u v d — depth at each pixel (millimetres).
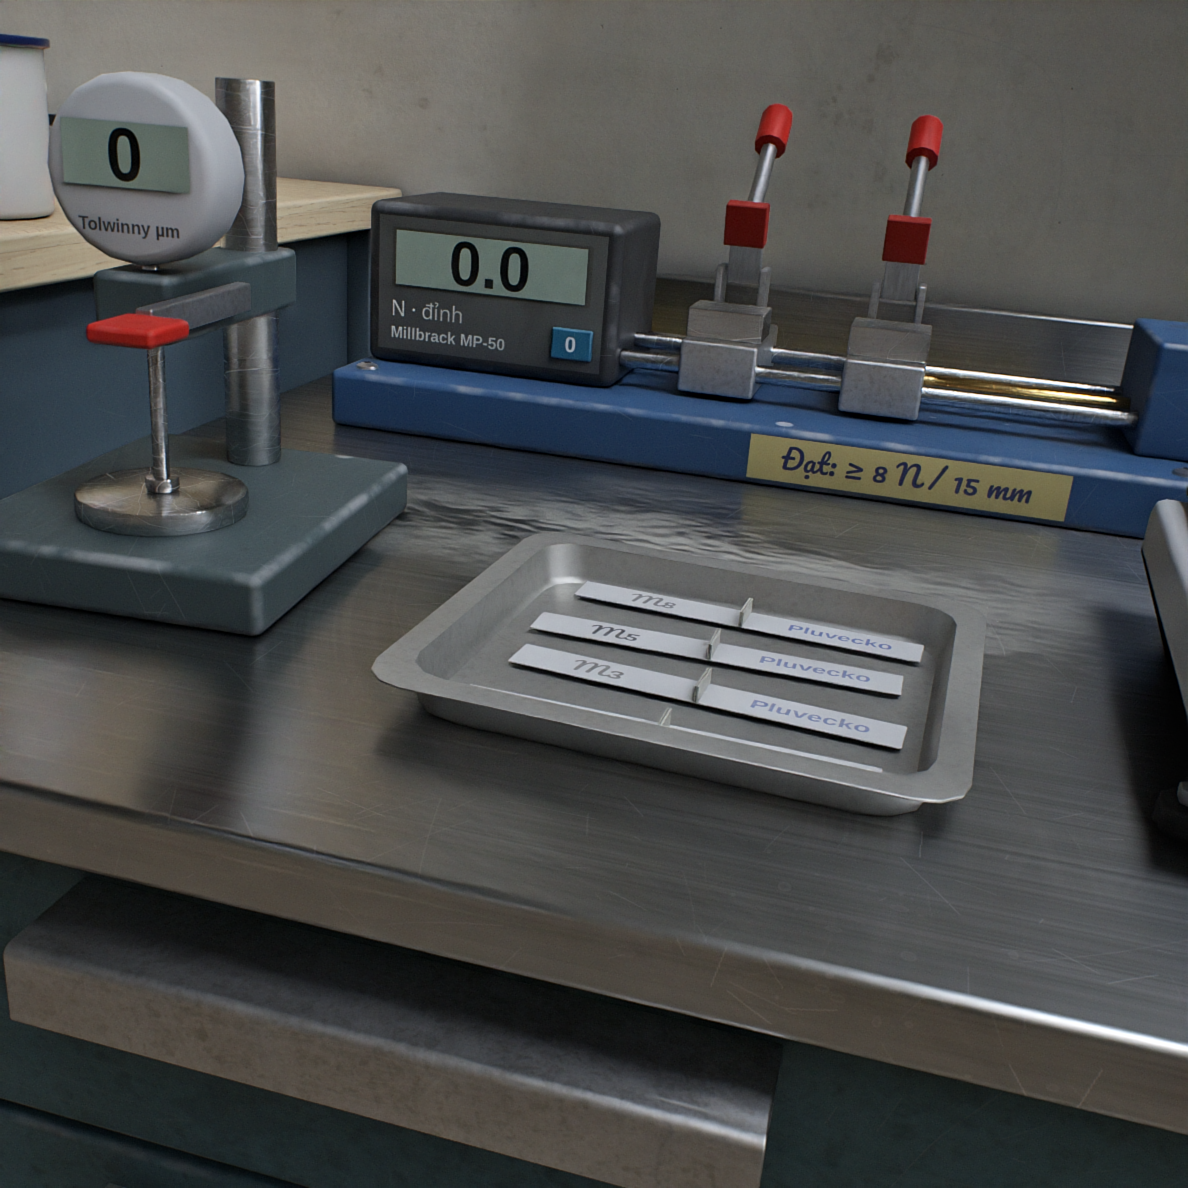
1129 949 289
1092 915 301
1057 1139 303
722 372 654
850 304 869
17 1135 404
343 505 480
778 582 459
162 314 397
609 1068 303
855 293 875
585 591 464
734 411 641
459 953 300
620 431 635
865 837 326
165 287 415
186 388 752
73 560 416
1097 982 277
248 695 376
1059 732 391
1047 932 293
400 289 677
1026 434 639
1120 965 283
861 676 410
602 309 652
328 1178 373
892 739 371
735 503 595
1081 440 636
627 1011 323
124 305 419
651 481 619
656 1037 315
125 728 352
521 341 669
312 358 902
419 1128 311
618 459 640
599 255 643
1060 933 293
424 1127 310
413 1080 306
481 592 426
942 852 322
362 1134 364
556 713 346
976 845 326
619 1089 297
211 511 440
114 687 374
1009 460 590
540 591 466
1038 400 625
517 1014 319
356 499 489
